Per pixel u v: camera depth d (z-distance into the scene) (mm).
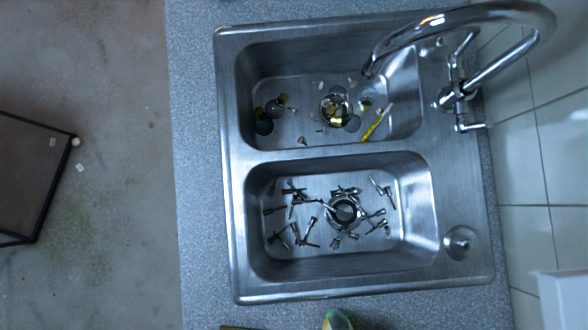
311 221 859
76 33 1685
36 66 1671
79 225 1606
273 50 773
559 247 551
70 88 1662
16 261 1593
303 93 900
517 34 605
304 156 713
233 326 684
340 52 808
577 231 513
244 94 808
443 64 729
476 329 685
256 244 783
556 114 533
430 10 737
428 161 711
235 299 687
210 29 739
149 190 1620
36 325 1568
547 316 225
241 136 718
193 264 697
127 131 1644
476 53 733
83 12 1694
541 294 229
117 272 1588
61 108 1654
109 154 1634
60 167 1605
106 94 1659
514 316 683
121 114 1651
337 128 891
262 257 805
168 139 1640
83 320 1570
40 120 1649
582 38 476
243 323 687
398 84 832
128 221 1607
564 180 529
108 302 1576
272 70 868
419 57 730
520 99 612
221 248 699
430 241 730
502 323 686
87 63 1672
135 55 1675
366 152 713
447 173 709
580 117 490
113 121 1648
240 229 700
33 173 1627
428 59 725
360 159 761
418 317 687
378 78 903
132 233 1603
